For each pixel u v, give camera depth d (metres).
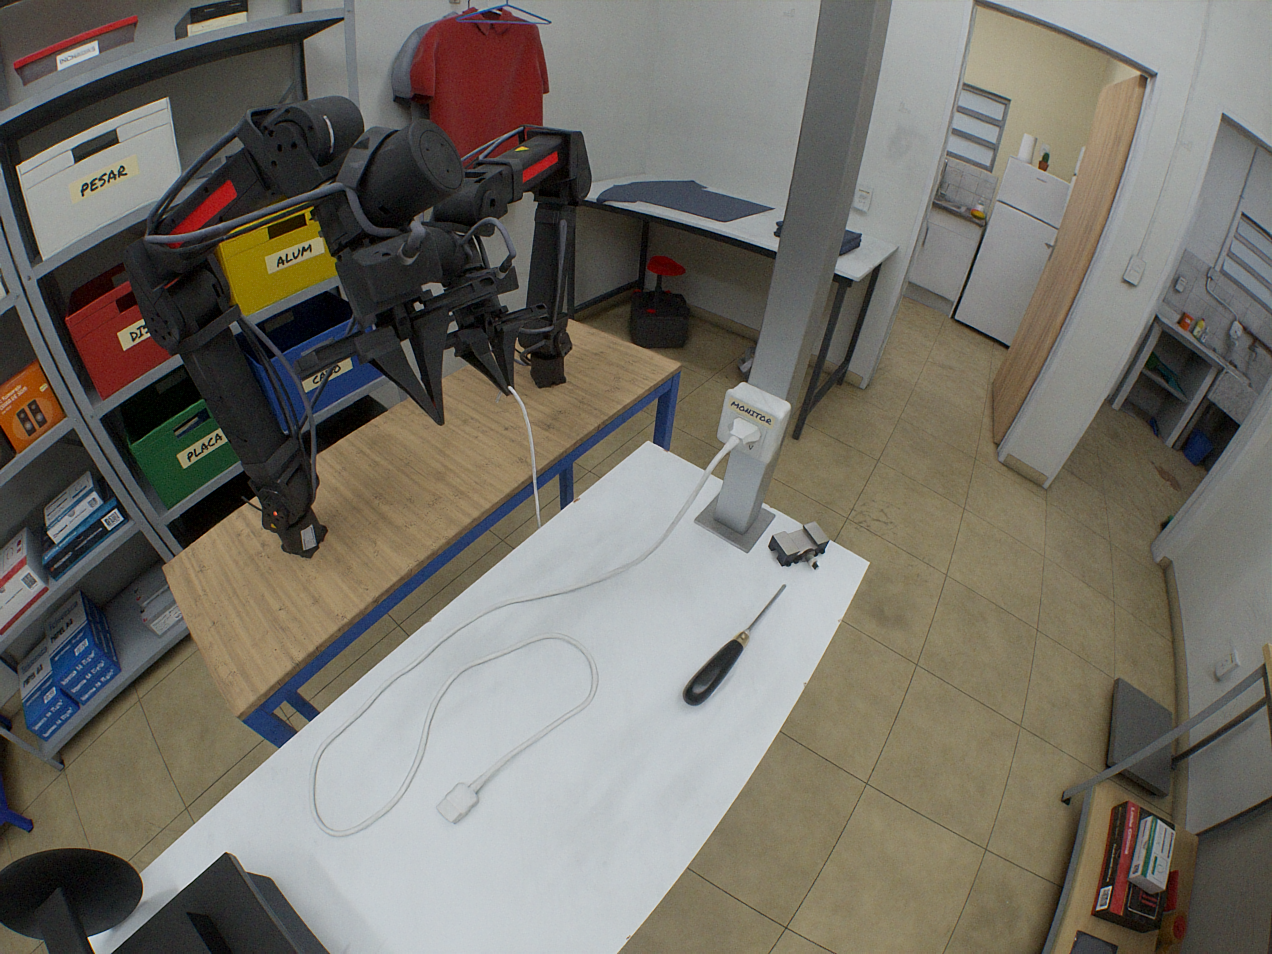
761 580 0.661
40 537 0.862
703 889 0.983
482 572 1.597
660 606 0.625
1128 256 1.308
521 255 2.233
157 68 0.618
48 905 0.146
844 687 1.380
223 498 1.457
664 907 0.949
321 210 0.292
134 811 0.838
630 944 0.881
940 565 1.727
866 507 1.920
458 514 0.691
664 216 1.893
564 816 0.441
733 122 2.115
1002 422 2.276
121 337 0.762
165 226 0.289
